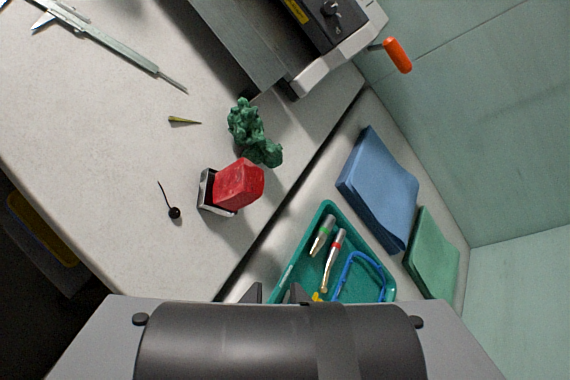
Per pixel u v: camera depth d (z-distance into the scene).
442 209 0.955
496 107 0.750
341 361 0.069
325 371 0.067
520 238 0.914
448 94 0.790
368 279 0.617
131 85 0.418
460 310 0.864
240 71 0.562
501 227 0.934
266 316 0.083
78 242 0.323
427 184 0.930
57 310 0.957
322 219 0.581
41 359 0.870
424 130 0.877
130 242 0.362
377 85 0.863
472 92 0.759
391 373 0.069
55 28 0.362
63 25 0.370
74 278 0.815
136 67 0.430
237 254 0.453
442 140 0.870
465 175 0.896
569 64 0.608
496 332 0.743
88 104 0.371
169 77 0.458
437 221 0.907
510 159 0.806
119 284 0.339
